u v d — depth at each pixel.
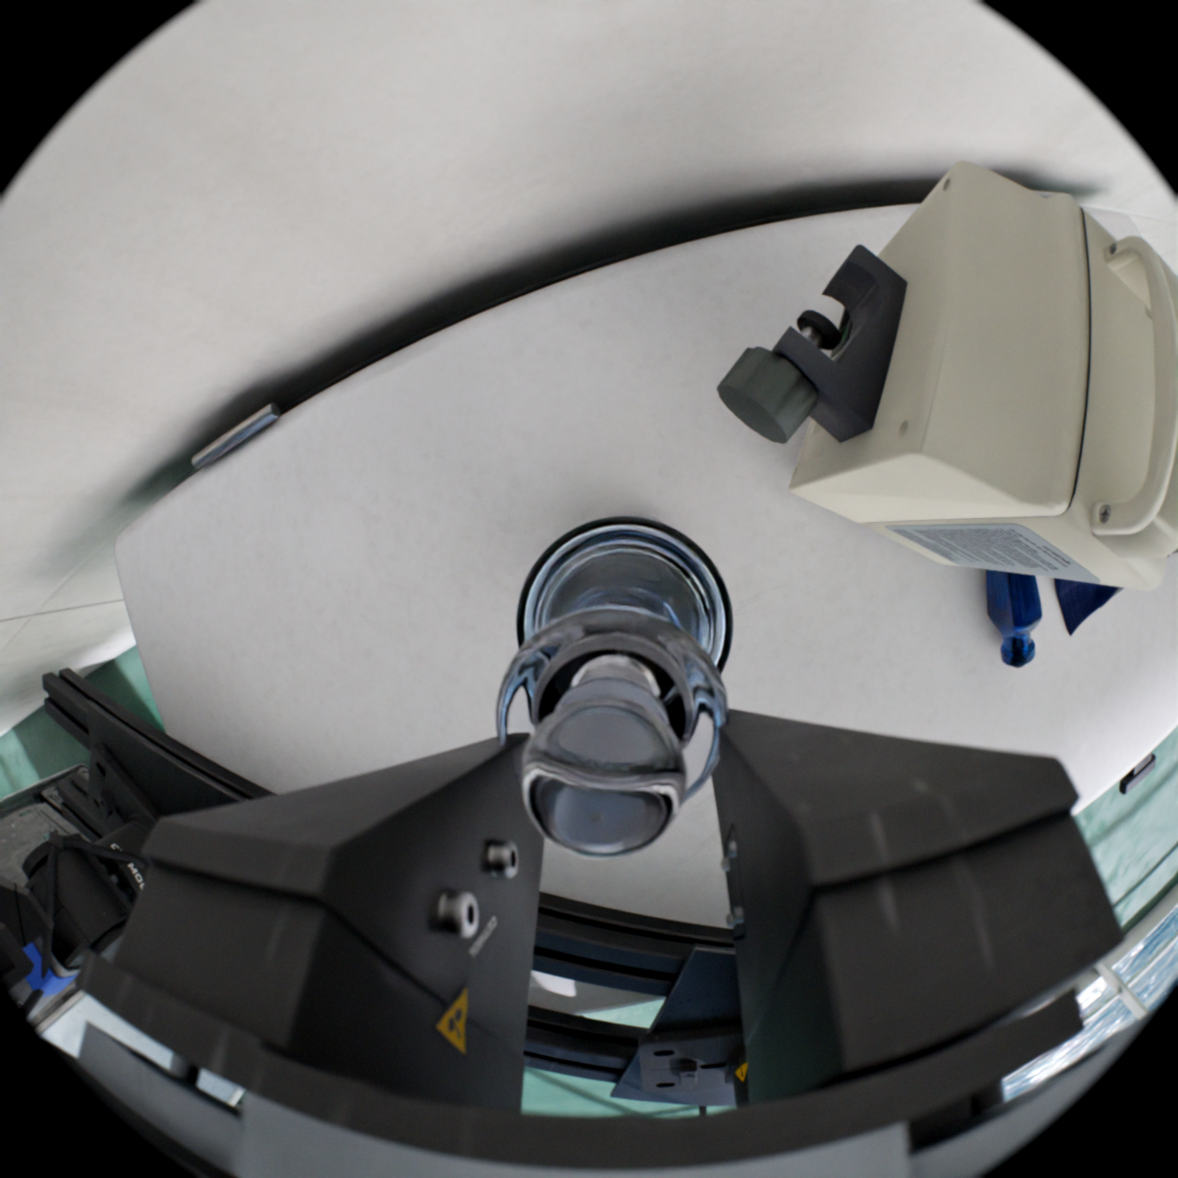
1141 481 0.101
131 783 0.299
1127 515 0.089
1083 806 0.288
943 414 0.128
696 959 0.272
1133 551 0.097
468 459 0.303
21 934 0.056
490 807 0.082
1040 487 0.114
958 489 0.141
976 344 0.123
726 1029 0.273
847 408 0.171
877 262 0.162
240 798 0.291
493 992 0.065
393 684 0.320
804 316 0.179
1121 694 0.275
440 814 0.063
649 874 0.318
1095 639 0.276
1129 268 0.085
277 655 0.326
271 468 0.315
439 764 0.083
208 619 0.330
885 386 0.166
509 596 0.309
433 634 0.315
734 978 0.272
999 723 0.289
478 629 0.312
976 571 0.283
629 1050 0.302
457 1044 0.050
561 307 0.291
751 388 0.175
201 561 0.326
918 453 0.132
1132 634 0.271
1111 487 0.103
